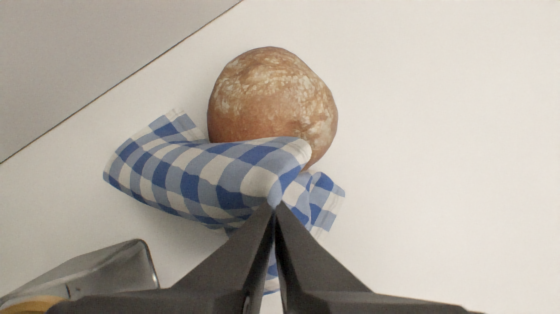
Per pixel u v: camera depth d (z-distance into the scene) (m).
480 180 0.265
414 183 0.261
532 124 0.269
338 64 0.260
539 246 0.266
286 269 0.089
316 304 0.056
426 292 0.259
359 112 0.260
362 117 0.260
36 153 0.243
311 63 0.258
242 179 0.129
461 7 0.267
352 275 0.074
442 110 0.264
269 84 0.195
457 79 0.266
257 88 0.194
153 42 0.227
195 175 0.156
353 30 0.261
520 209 0.266
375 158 0.260
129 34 0.200
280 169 0.125
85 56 0.191
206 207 0.159
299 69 0.205
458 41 0.267
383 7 0.263
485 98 0.267
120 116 0.248
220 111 0.206
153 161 0.194
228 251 0.083
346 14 0.261
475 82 0.267
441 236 0.261
